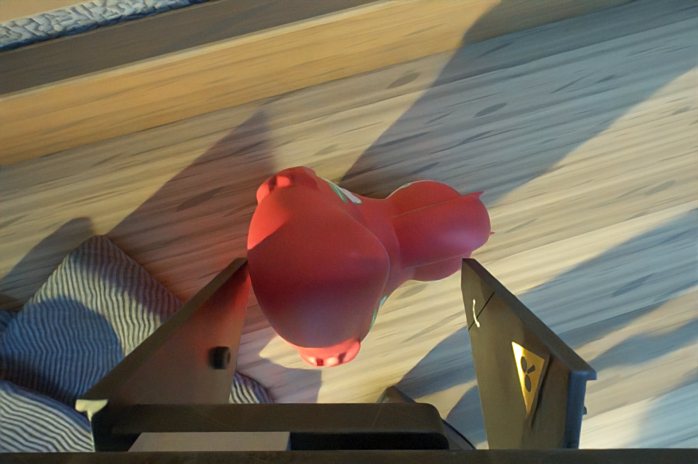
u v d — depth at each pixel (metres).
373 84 0.193
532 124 0.198
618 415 0.201
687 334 0.203
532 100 0.198
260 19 0.130
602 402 0.200
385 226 0.137
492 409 0.108
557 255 0.199
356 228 0.110
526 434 0.086
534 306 0.198
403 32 0.158
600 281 0.200
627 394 0.201
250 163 0.189
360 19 0.138
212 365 0.103
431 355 0.195
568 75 0.199
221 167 0.188
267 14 0.130
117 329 0.171
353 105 0.192
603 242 0.200
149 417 0.064
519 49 0.197
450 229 0.134
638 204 0.202
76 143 0.178
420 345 0.194
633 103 0.201
